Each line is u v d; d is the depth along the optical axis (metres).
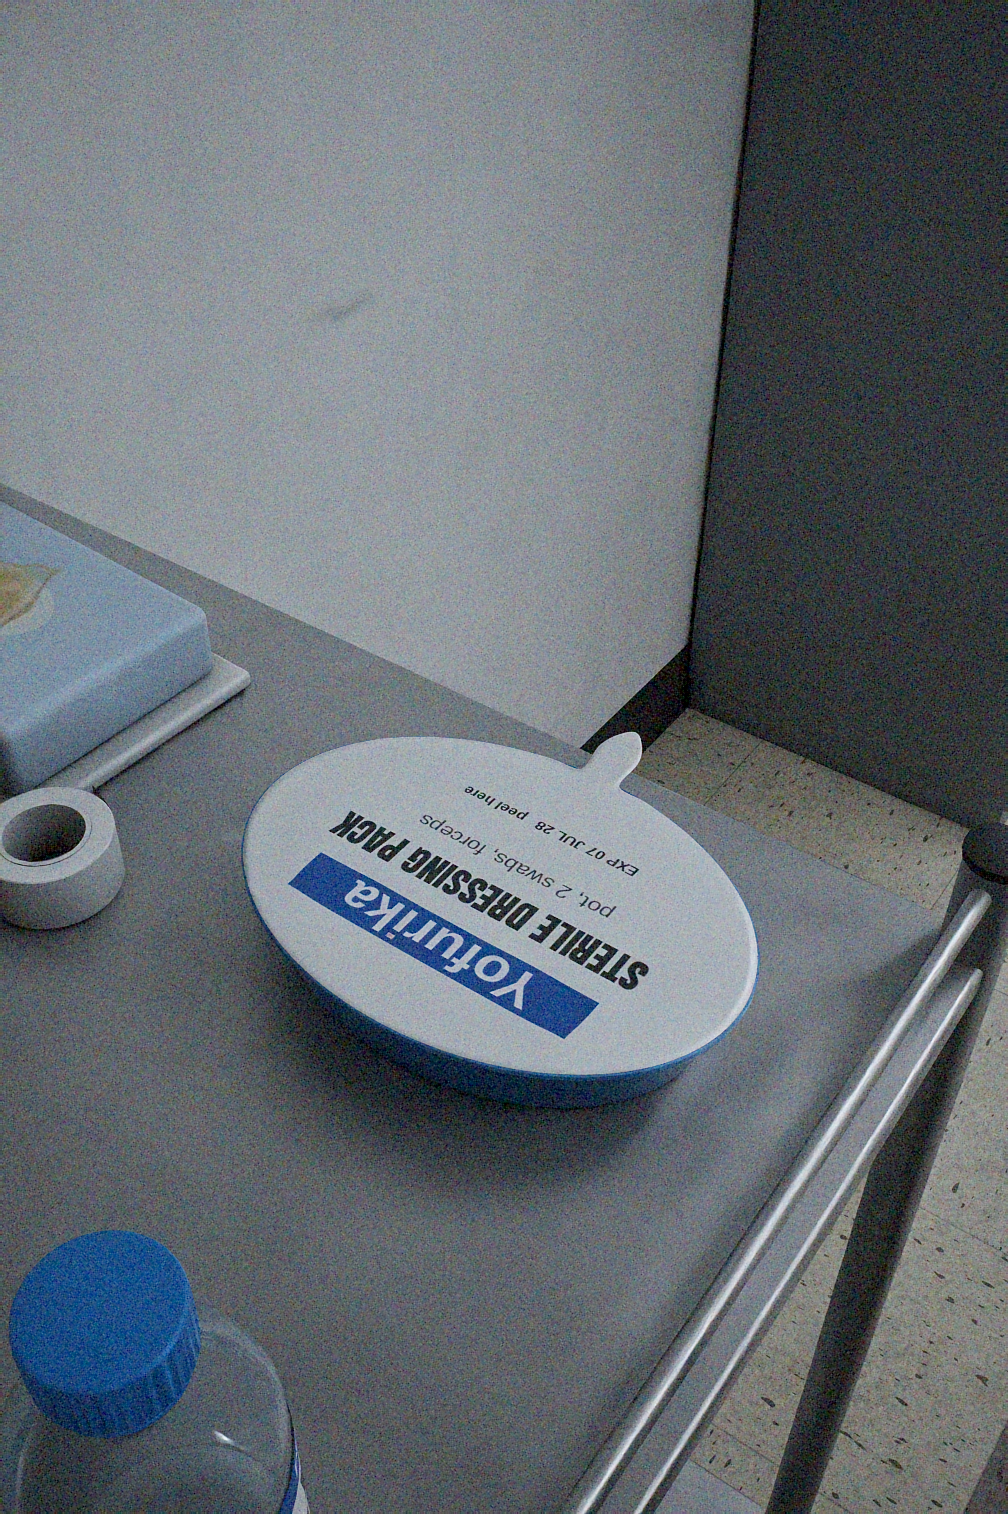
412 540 1.331
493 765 0.577
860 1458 1.273
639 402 1.589
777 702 1.932
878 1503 1.245
